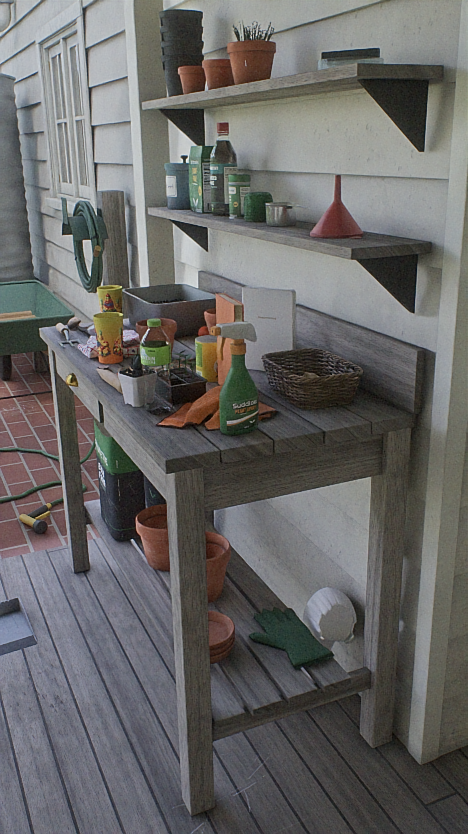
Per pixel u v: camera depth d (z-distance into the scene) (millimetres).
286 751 1915
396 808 1745
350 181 1793
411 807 1747
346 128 1765
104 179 3696
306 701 1799
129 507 2413
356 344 1797
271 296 1898
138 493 2410
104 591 2620
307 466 1596
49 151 4659
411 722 1873
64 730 1998
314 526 2209
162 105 2250
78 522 2681
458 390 1555
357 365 1712
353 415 1637
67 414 2546
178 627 1587
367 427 1594
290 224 1854
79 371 2009
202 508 1499
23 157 5536
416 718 1849
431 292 1578
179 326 2322
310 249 1591
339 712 2043
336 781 1822
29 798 1791
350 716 2028
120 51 3180
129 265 3522
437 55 1445
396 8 1548
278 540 2460
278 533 2457
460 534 1702
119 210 3331
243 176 2029
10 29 5322
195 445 1489
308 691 1768
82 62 3641
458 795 1777
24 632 2399
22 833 1700
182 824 1714
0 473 3589
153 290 2556
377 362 1728
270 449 1511
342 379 1659
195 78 2143
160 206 2556
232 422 1522
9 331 4134
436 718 1837
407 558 1787
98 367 2017
